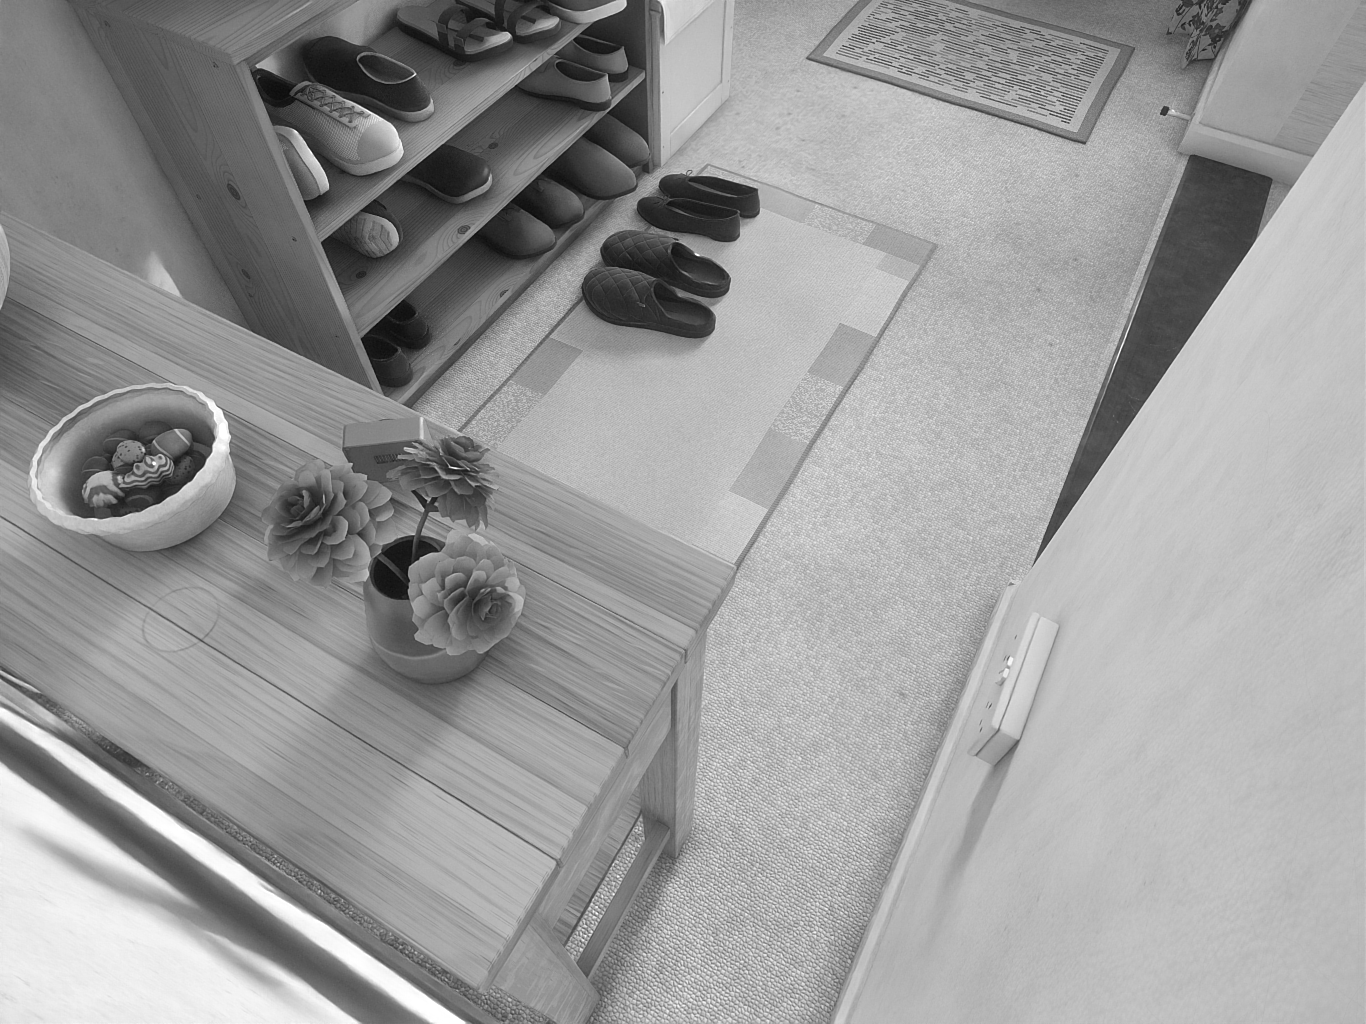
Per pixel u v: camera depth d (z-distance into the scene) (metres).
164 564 0.637
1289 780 0.327
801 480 1.621
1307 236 0.661
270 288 1.449
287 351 0.759
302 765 0.556
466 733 0.571
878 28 2.547
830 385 1.751
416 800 0.546
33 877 0.319
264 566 0.638
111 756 1.242
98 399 0.648
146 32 1.096
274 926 0.677
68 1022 0.204
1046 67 2.447
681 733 0.824
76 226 1.275
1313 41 1.949
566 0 1.611
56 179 1.223
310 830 0.534
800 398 1.730
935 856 1.012
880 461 1.650
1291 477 0.466
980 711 1.194
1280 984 0.276
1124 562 0.758
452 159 1.608
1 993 0.195
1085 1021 0.405
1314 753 0.319
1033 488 1.622
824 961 1.169
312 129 1.351
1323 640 0.351
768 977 1.157
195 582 0.629
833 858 1.244
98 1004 0.230
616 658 0.603
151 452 0.625
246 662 0.595
